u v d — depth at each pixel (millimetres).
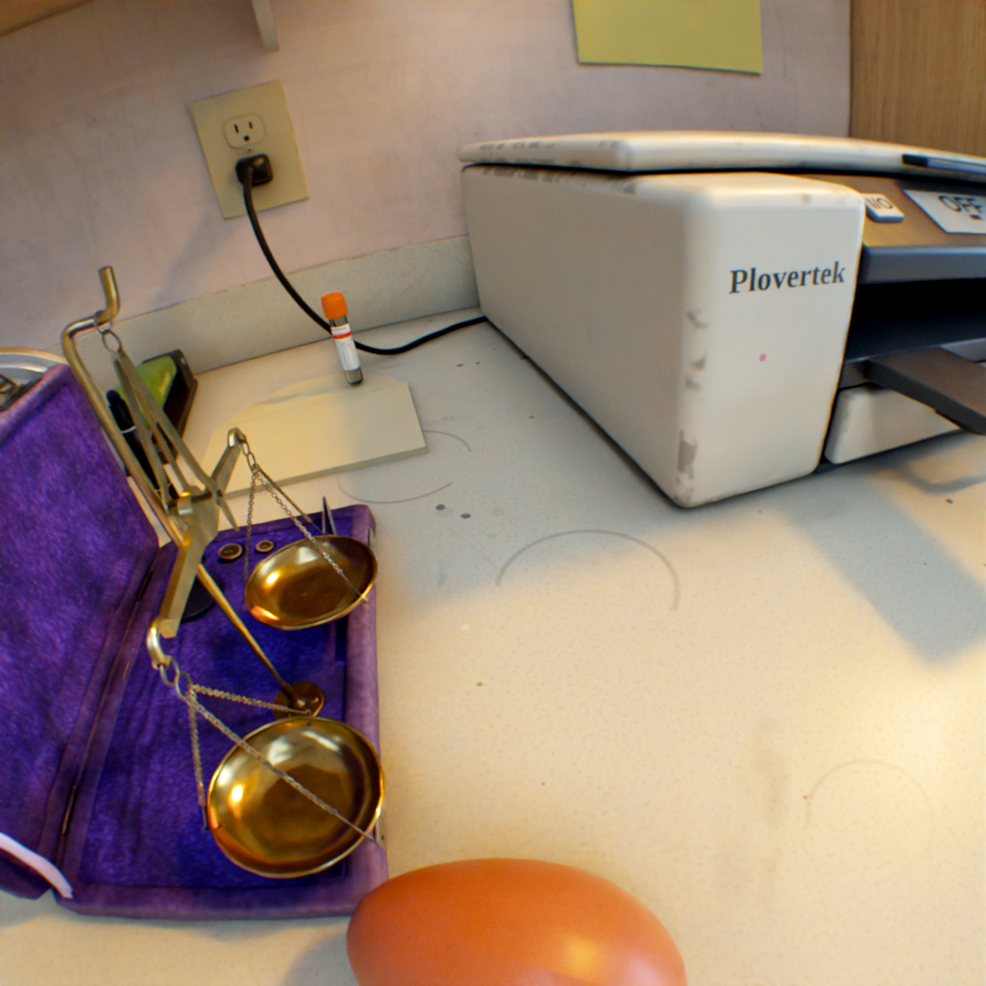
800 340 209
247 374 499
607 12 395
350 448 346
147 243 442
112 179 393
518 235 340
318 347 528
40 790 151
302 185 449
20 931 130
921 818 136
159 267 460
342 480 327
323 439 361
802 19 418
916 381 204
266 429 386
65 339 95
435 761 182
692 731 178
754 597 220
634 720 185
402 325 544
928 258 196
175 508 126
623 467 303
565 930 90
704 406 220
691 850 146
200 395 478
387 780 178
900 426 255
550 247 297
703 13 405
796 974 110
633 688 195
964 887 115
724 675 194
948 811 135
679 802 159
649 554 248
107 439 437
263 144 414
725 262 179
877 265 193
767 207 169
